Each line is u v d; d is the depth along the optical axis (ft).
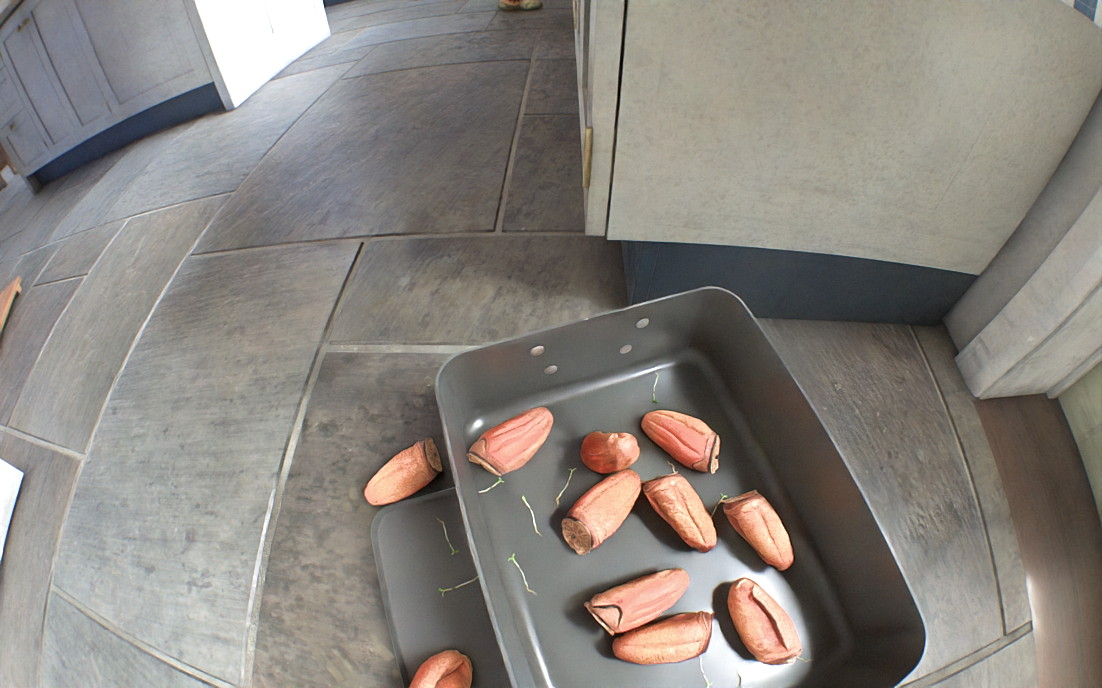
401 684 0.960
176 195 2.506
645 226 1.341
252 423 1.424
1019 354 1.192
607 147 1.113
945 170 1.012
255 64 3.630
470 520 0.889
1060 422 1.327
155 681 0.807
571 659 0.978
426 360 1.596
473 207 2.136
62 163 3.488
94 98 2.811
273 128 2.994
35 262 2.285
